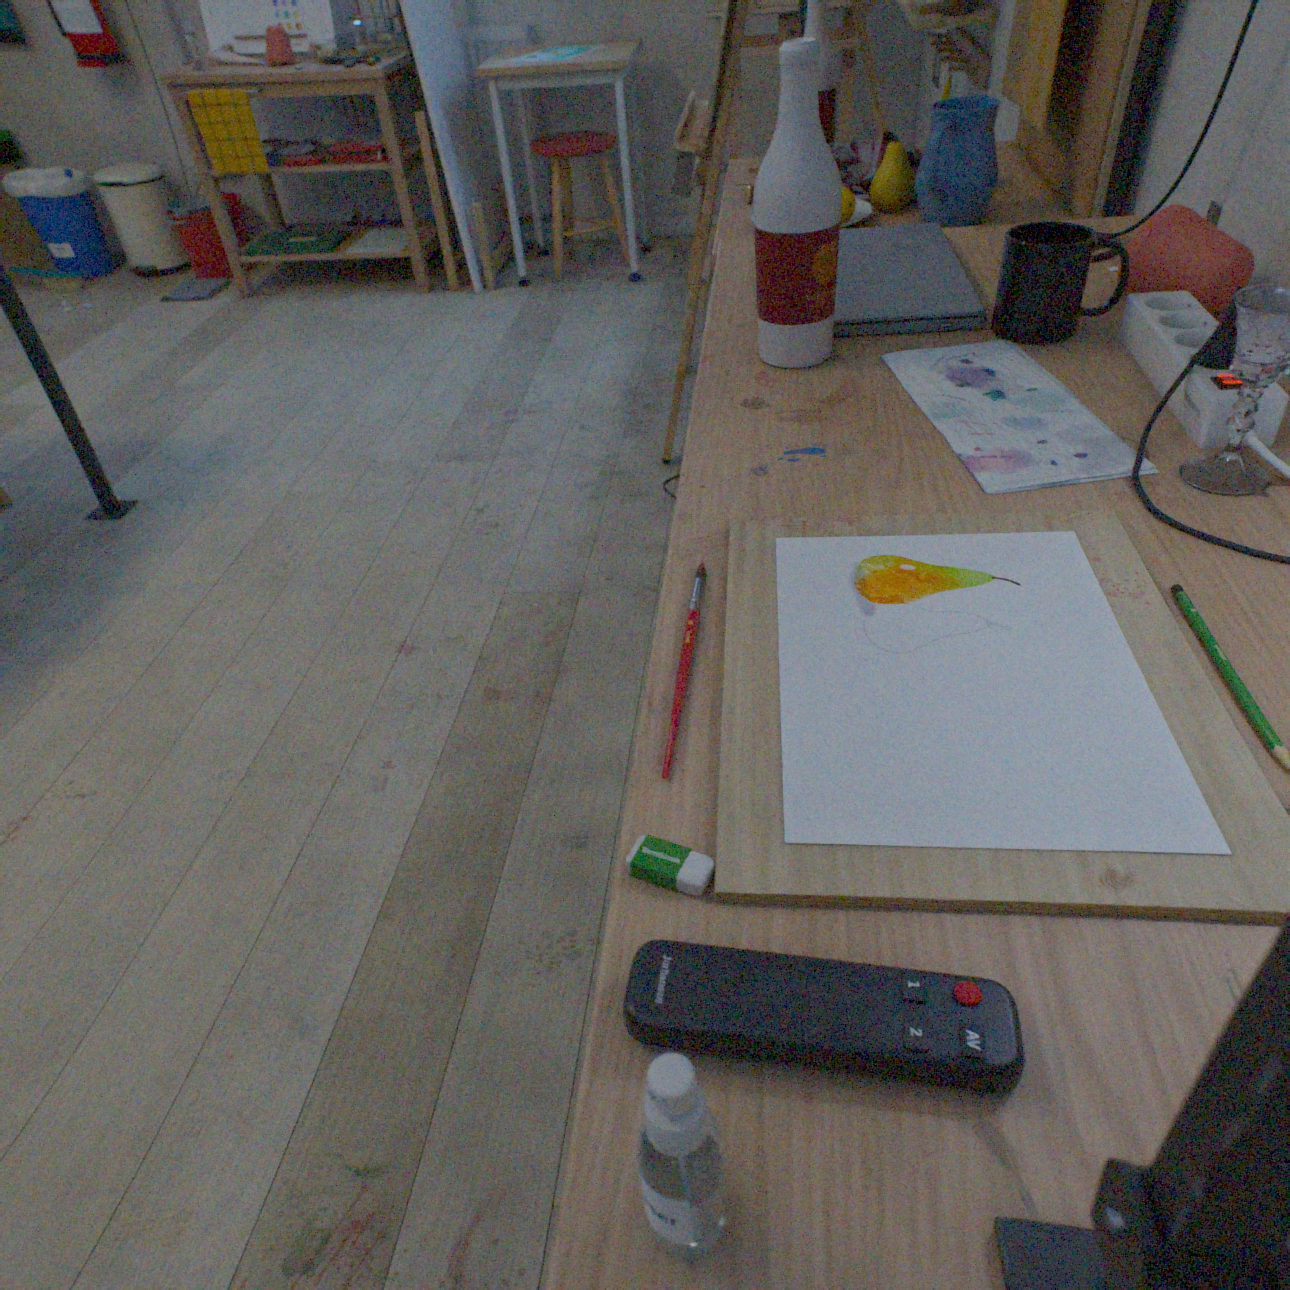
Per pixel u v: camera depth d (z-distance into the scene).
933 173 1.475
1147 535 0.738
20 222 4.326
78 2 3.820
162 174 4.110
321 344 3.463
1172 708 0.581
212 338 3.579
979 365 0.994
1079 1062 0.427
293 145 3.932
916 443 0.880
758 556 0.740
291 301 3.854
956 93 2.998
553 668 1.941
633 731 1.781
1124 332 1.014
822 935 0.484
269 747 1.819
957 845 0.511
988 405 0.923
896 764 0.559
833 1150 0.405
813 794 0.545
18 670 2.065
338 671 1.984
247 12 3.692
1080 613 0.656
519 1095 1.263
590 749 1.750
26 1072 1.354
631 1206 0.394
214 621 2.156
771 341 1.022
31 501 2.661
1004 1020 0.423
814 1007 0.432
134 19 3.967
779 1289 0.369
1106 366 0.975
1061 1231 0.372
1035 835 0.513
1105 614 0.653
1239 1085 0.221
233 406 3.082
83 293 4.081
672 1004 0.437
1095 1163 0.396
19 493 2.703
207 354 3.454
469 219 3.720
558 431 2.790
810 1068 0.432
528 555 2.280
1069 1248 0.368
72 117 4.198
